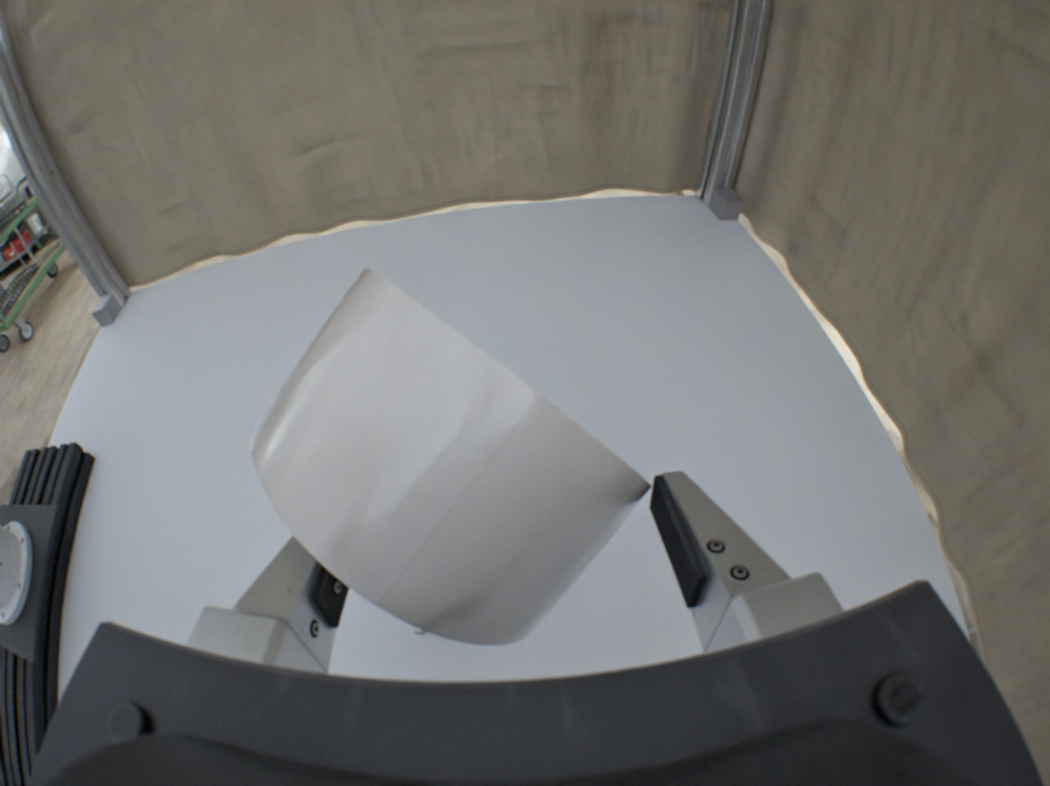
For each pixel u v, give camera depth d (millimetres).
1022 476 186
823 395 386
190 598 275
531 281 493
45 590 223
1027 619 154
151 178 436
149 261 531
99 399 410
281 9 324
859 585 269
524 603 81
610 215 580
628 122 536
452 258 525
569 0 376
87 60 249
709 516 81
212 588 283
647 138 553
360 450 70
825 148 382
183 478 345
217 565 296
